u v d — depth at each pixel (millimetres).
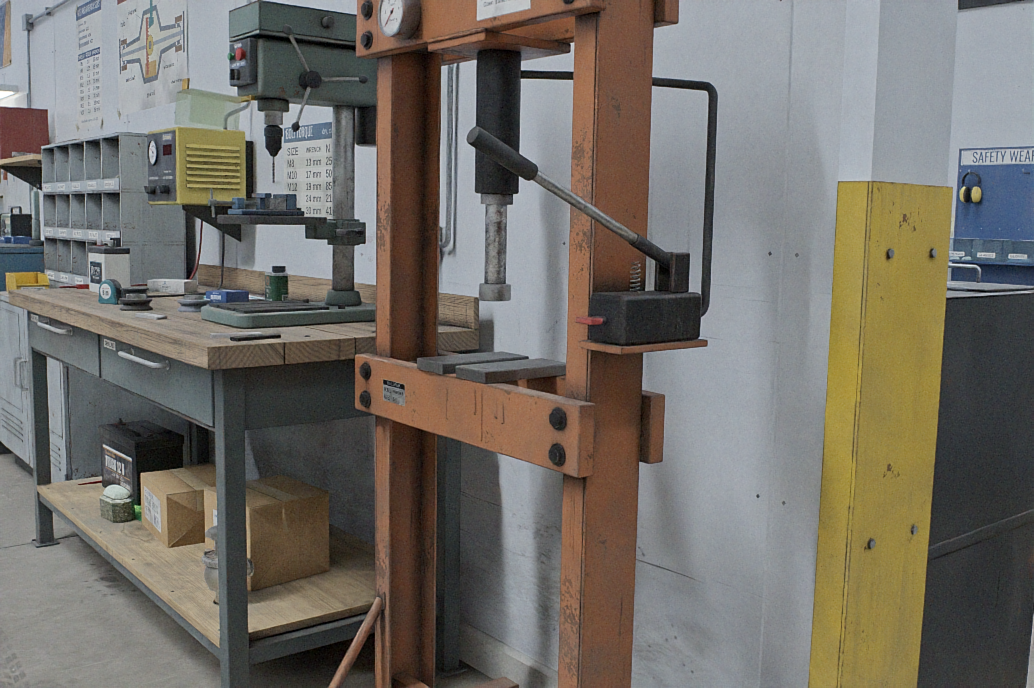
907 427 1835
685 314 1665
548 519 2447
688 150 2036
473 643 2688
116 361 2742
